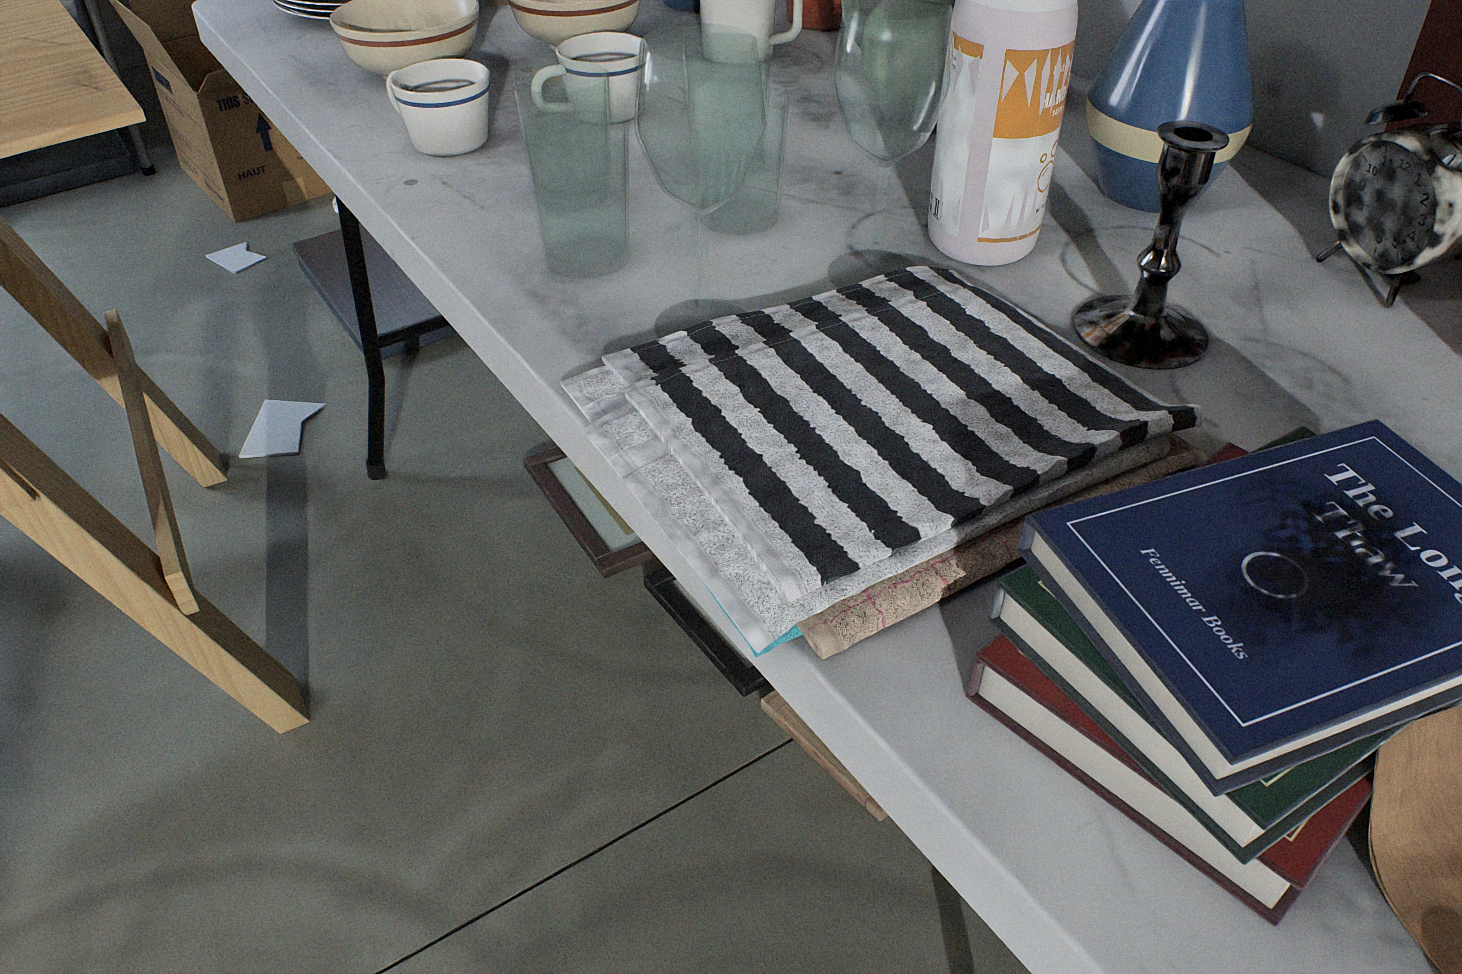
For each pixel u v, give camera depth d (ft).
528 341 2.364
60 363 6.635
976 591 1.791
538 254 2.659
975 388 2.066
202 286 7.333
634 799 4.280
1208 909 1.361
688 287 2.535
